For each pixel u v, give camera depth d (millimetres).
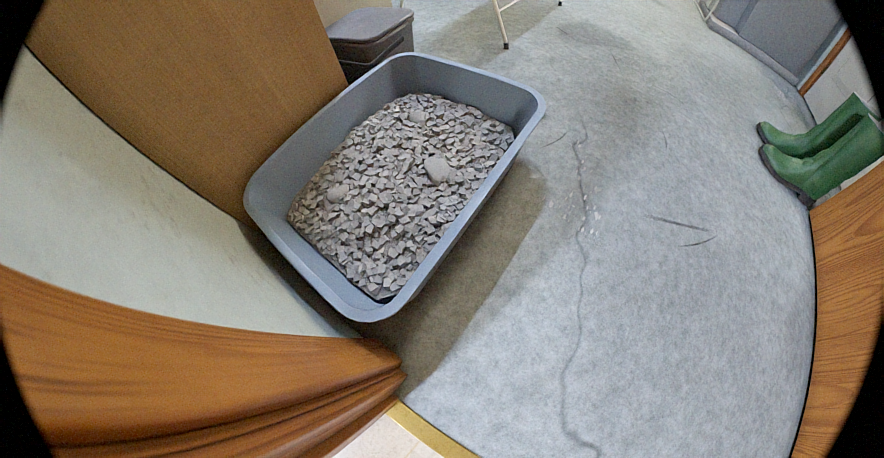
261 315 208
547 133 560
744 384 261
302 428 115
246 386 96
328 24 576
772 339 278
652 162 500
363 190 433
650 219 442
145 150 229
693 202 444
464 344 389
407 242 404
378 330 411
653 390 308
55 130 74
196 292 148
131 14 129
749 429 216
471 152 464
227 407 76
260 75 330
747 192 433
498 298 416
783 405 205
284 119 413
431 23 879
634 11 917
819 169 300
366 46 494
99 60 124
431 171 426
